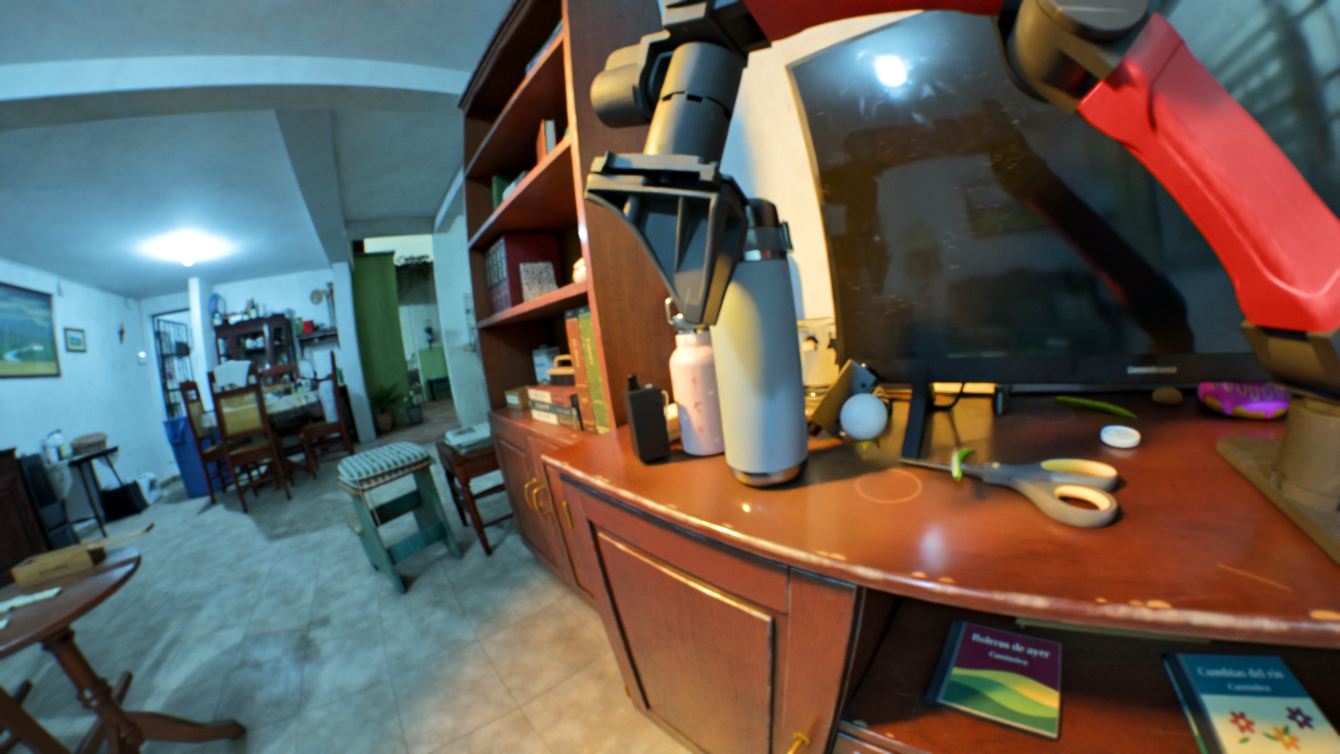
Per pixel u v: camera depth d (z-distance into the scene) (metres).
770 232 0.285
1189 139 0.054
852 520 0.232
